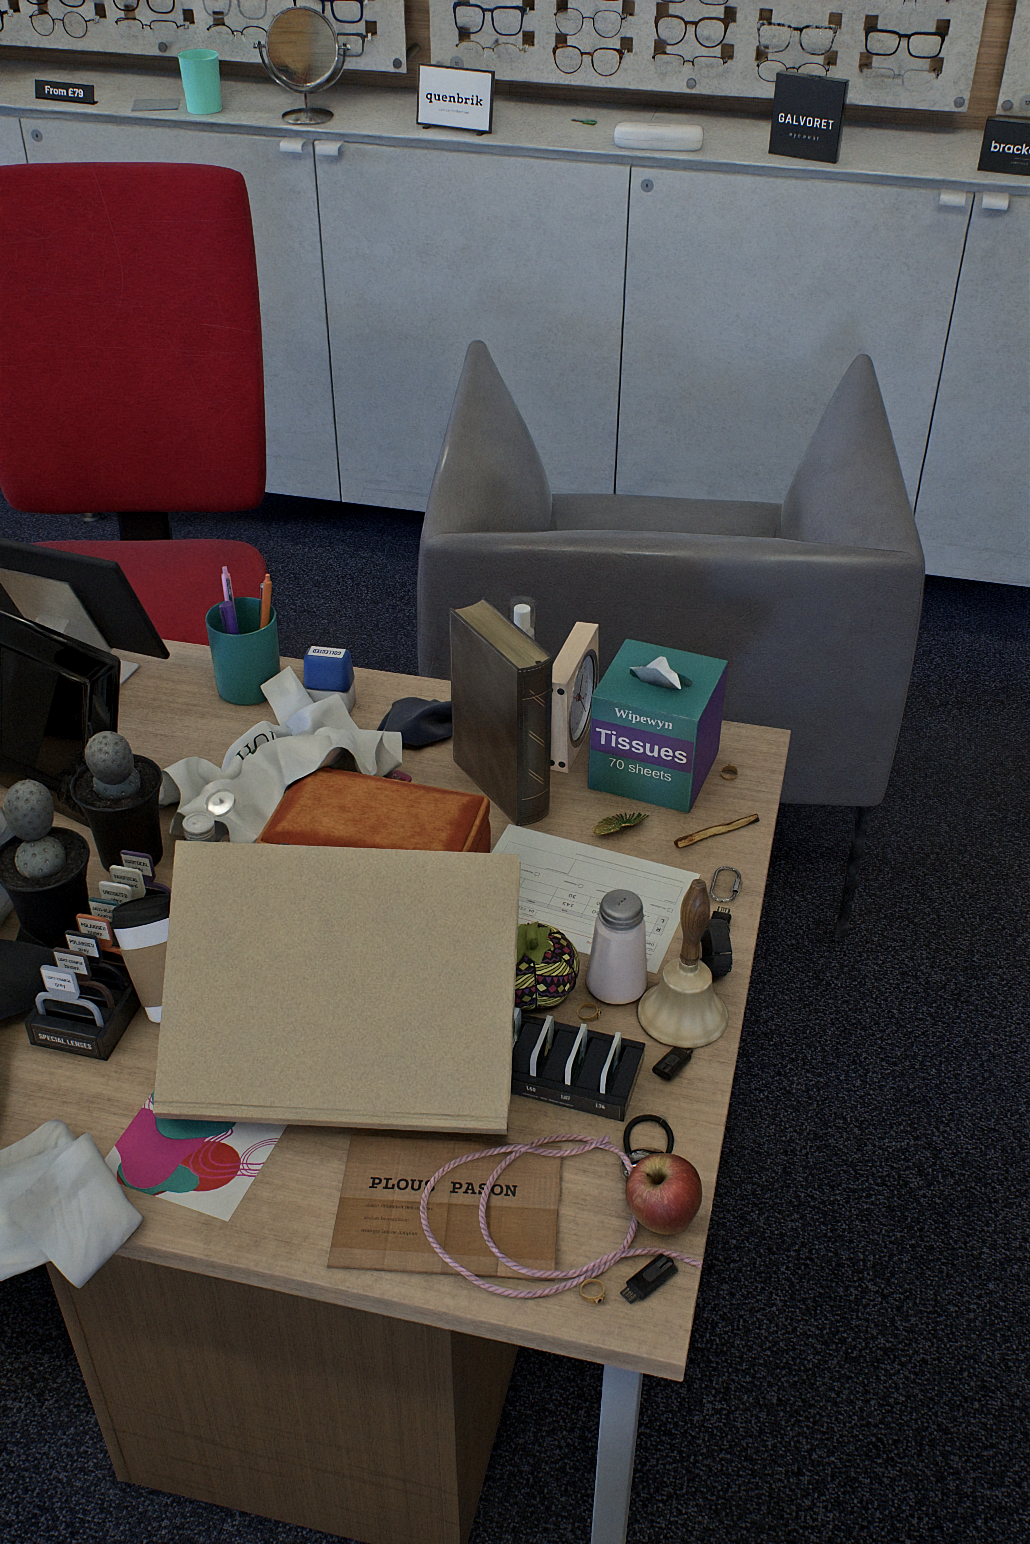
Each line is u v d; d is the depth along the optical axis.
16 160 2.989
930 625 3.221
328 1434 1.594
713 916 1.486
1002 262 2.667
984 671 3.090
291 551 3.448
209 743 1.710
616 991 1.389
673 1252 1.196
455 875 1.277
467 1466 1.642
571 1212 1.231
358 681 1.804
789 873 2.618
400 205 2.861
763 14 2.790
